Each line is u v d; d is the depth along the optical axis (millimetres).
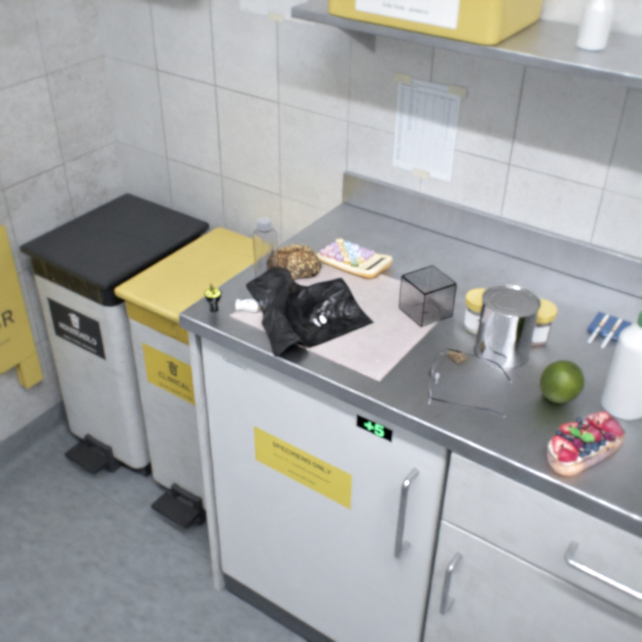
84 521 2266
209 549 2193
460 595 1485
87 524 2258
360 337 1495
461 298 1614
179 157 2231
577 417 1286
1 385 2304
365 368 1420
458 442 1288
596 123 1523
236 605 2052
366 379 1400
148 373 2048
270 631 1993
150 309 1883
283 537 1776
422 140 1755
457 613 1517
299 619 1932
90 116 2238
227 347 1517
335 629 1841
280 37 1841
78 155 2249
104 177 2359
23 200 2145
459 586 1474
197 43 1992
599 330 1515
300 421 1536
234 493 1805
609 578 1193
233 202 2195
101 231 2154
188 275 1982
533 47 1337
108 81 2246
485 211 1755
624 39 1382
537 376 1415
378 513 1536
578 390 1317
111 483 2384
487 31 1323
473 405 1349
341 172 1930
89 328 2106
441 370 1424
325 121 1884
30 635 1975
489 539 1363
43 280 2121
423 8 1366
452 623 1541
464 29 1343
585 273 1670
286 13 1797
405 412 1331
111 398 2223
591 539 1230
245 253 2073
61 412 2548
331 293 1547
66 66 2114
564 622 1358
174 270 2000
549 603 1356
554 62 1290
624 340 1262
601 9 1286
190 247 2094
